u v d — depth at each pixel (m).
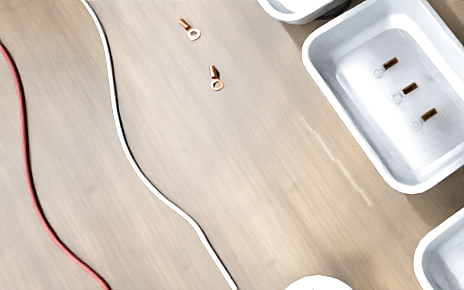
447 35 0.398
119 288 0.365
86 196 0.384
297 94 0.418
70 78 0.412
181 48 0.425
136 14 0.432
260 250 0.379
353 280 0.376
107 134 0.399
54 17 0.427
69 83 0.410
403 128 0.402
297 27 0.437
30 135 0.396
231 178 0.394
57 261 0.369
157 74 0.417
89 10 0.428
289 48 0.430
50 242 0.372
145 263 0.371
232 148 0.401
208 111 0.410
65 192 0.384
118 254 0.372
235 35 0.431
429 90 0.413
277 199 0.391
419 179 0.386
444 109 0.409
